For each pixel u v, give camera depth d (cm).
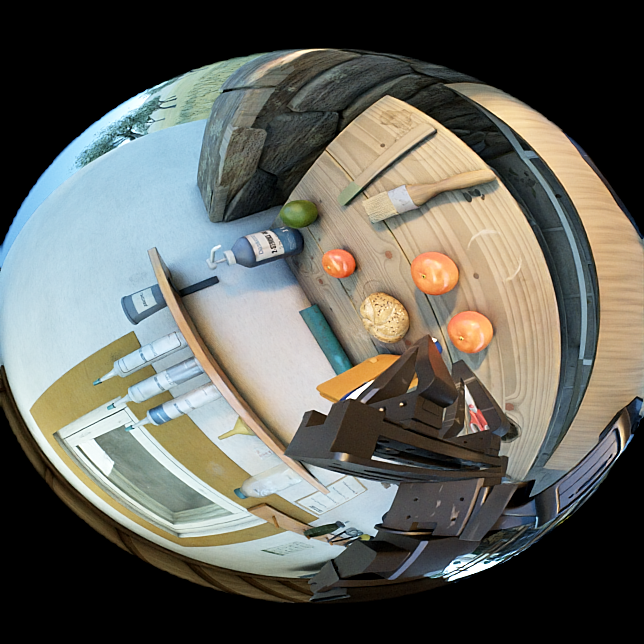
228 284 58.6
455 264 25.4
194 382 52.6
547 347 18.3
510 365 24.6
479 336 23.2
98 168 26.1
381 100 11.8
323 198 37.0
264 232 46.8
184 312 43.2
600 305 11.6
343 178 30.1
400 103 10.9
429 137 14.4
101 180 31.4
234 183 39.0
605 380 10.9
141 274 47.3
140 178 42.2
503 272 20.2
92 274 38.9
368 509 73.1
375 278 39.7
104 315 41.6
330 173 31.2
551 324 16.9
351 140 22.6
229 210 52.3
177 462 48.6
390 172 23.2
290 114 19.4
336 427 6.1
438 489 6.0
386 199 25.8
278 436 60.8
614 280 7.2
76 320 36.0
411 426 7.1
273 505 55.5
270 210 64.7
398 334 37.7
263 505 52.7
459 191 18.2
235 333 58.7
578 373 41.2
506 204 14.6
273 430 60.4
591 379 14.6
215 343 56.2
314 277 56.7
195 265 54.6
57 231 24.9
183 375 41.5
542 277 15.8
